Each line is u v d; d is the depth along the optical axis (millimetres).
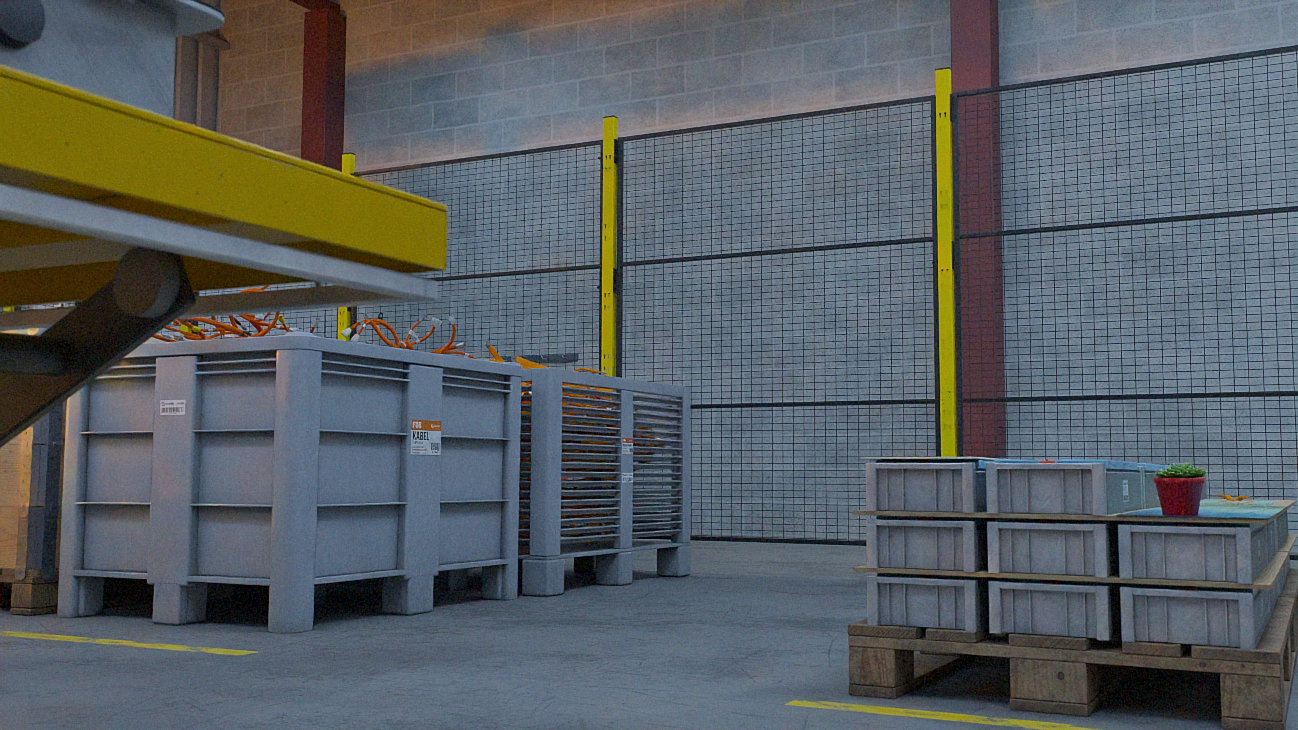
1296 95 8256
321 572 3799
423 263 1237
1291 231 8203
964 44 9009
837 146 9659
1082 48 8892
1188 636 2388
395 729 2281
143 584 5000
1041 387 8828
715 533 9858
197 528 3872
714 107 10164
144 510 3979
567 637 3570
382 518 4052
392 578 4148
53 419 4189
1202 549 2380
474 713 2434
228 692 2666
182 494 3864
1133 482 2847
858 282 9494
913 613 2625
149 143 951
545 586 4741
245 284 1388
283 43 12355
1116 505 2594
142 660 3123
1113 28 8808
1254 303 8265
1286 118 8271
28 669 2985
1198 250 8443
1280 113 8289
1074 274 8789
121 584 4789
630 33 10577
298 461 3692
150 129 953
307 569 3697
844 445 9440
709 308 10039
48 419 4176
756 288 9868
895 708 2506
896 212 9405
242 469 3808
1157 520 2418
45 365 1290
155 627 3791
